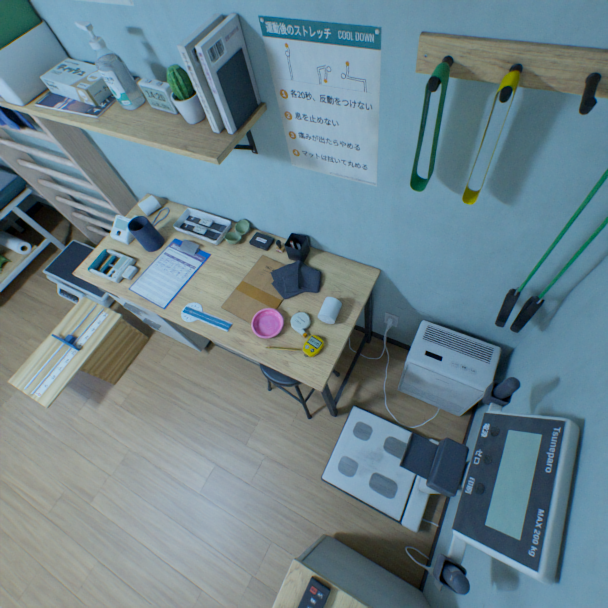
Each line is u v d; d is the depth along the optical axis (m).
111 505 1.783
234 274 1.506
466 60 0.669
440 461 0.906
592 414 0.686
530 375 1.134
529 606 0.648
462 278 1.244
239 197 1.469
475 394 1.422
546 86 0.646
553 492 0.632
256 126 1.085
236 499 1.727
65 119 1.078
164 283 1.524
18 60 1.090
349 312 1.349
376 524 1.607
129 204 1.909
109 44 1.080
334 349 1.283
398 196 1.058
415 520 1.534
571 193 0.808
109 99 1.090
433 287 1.372
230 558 1.611
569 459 0.660
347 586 0.936
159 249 1.629
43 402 1.765
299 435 1.838
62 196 2.359
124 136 1.004
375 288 1.585
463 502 0.762
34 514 1.807
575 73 0.611
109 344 1.964
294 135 1.044
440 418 1.794
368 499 1.605
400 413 1.830
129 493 1.801
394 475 1.640
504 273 1.127
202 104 0.881
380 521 1.610
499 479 0.725
